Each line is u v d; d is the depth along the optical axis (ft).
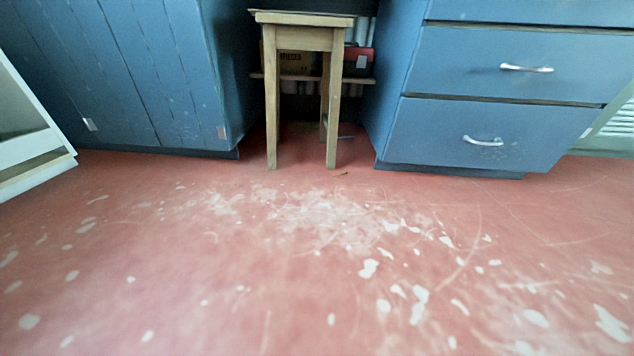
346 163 2.858
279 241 1.709
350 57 2.960
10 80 1.927
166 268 1.473
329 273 1.491
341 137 3.550
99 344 1.101
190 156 2.845
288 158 2.910
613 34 1.660
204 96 2.145
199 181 2.366
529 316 1.303
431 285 1.447
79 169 2.471
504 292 1.426
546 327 1.255
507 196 2.364
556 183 2.642
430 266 1.571
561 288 1.467
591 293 1.445
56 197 2.045
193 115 2.280
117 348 1.090
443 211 2.104
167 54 1.933
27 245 1.582
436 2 1.579
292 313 1.263
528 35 1.656
